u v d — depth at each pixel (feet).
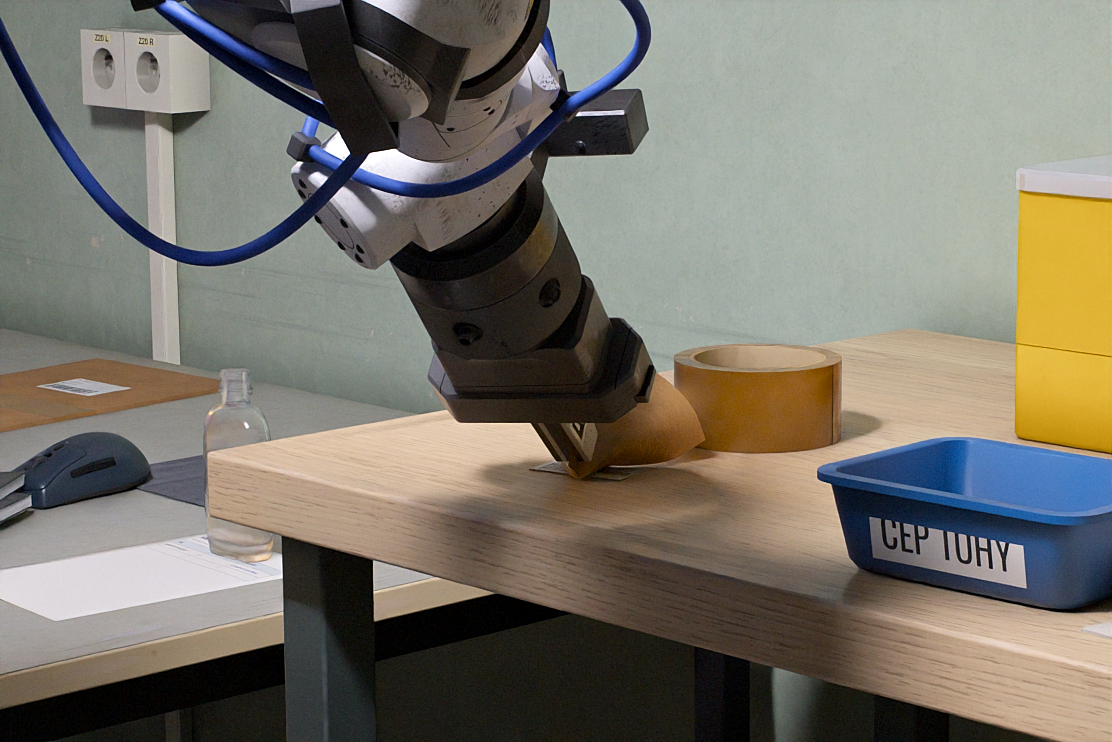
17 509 7.230
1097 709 4.256
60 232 9.945
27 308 10.156
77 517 7.306
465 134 4.481
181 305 9.487
